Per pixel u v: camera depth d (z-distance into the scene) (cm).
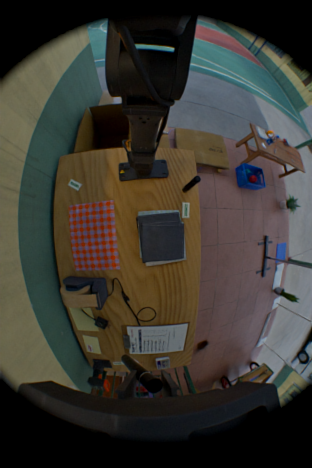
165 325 47.2
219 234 129.5
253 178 126.4
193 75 126.3
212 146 117.6
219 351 135.4
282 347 169.7
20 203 25.9
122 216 45.0
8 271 19.9
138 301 46.0
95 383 28.4
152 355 46.9
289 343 175.9
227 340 136.3
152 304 46.7
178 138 113.6
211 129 128.5
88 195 43.3
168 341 47.5
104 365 42.3
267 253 136.5
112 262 44.5
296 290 159.3
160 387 5.5
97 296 33.8
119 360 44.8
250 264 136.4
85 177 42.9
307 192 161.5
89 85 49.4
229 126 132.4
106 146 81.7
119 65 6.0
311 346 165.5
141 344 45.9
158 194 46.5
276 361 173.6
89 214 43.3
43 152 32.9
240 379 102.6
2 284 16.9
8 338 12.4
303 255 159.0
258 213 137.3
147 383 5.5
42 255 36.3
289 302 156.9
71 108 41.7
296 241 153.0
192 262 48.5
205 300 128.8
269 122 147.0
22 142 21.5
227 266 131.5
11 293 19.1
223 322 133.5
